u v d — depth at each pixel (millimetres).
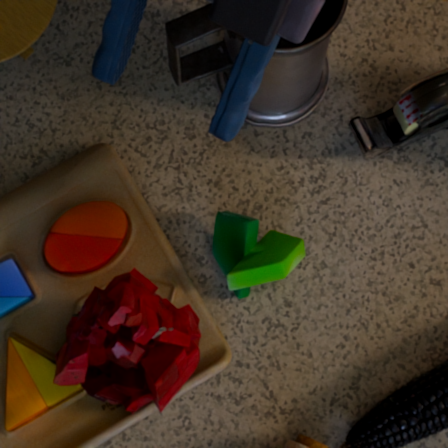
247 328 849
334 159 881
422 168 880
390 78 898
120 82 895
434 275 860
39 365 815
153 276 844
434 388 802
